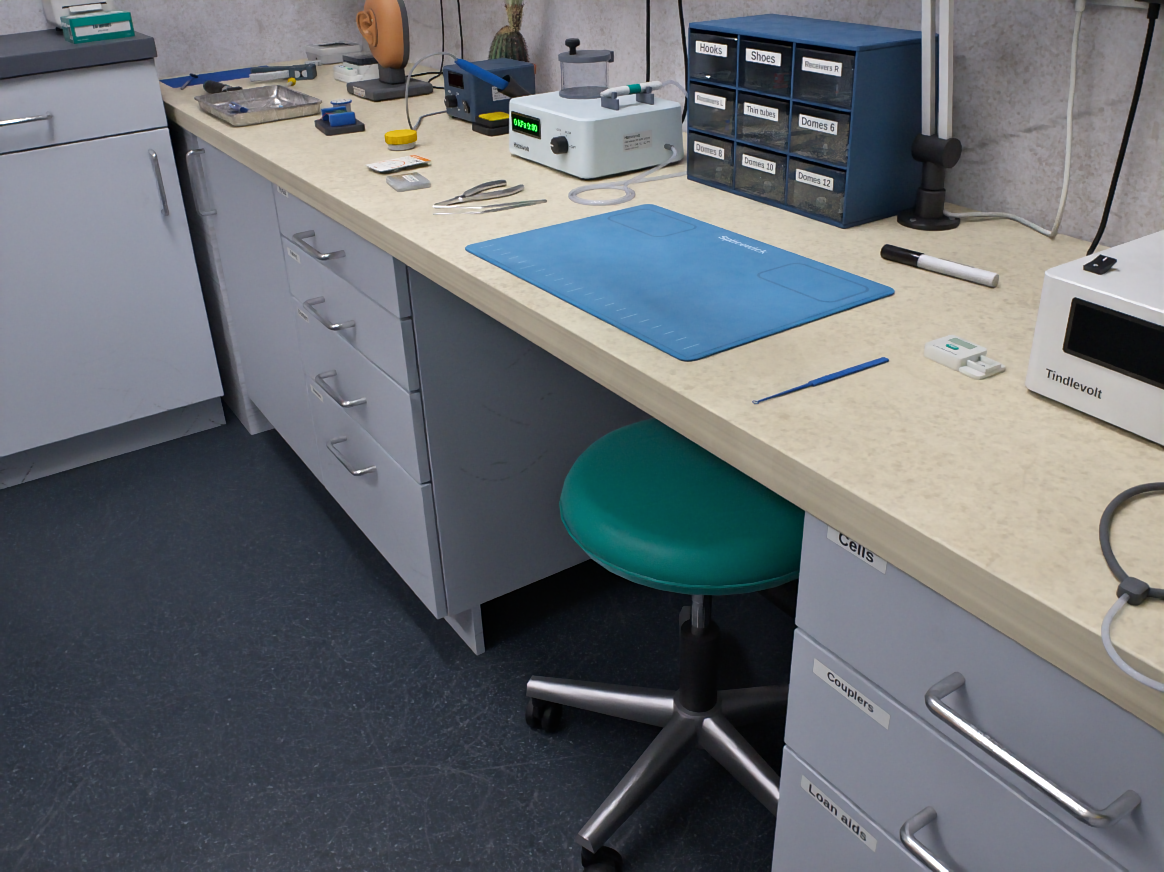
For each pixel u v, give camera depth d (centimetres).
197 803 142.5
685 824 136.8
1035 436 73.4
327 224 151.6
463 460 151.9
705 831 135.6
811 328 92.3
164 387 227.9
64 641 175.0
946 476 69.0
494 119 167.6
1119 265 75.8
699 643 131.1
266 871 132.0
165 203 209.2
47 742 153.6
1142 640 53.5
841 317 94.3
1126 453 70.8
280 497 215.2
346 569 191.5
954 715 63.9
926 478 68.9
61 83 193.3
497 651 169.6
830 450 72.7
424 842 135.6
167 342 224.4
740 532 110.0
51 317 208.8
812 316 94.0
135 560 196.3
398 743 151.9
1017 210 118.6
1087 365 73.9
